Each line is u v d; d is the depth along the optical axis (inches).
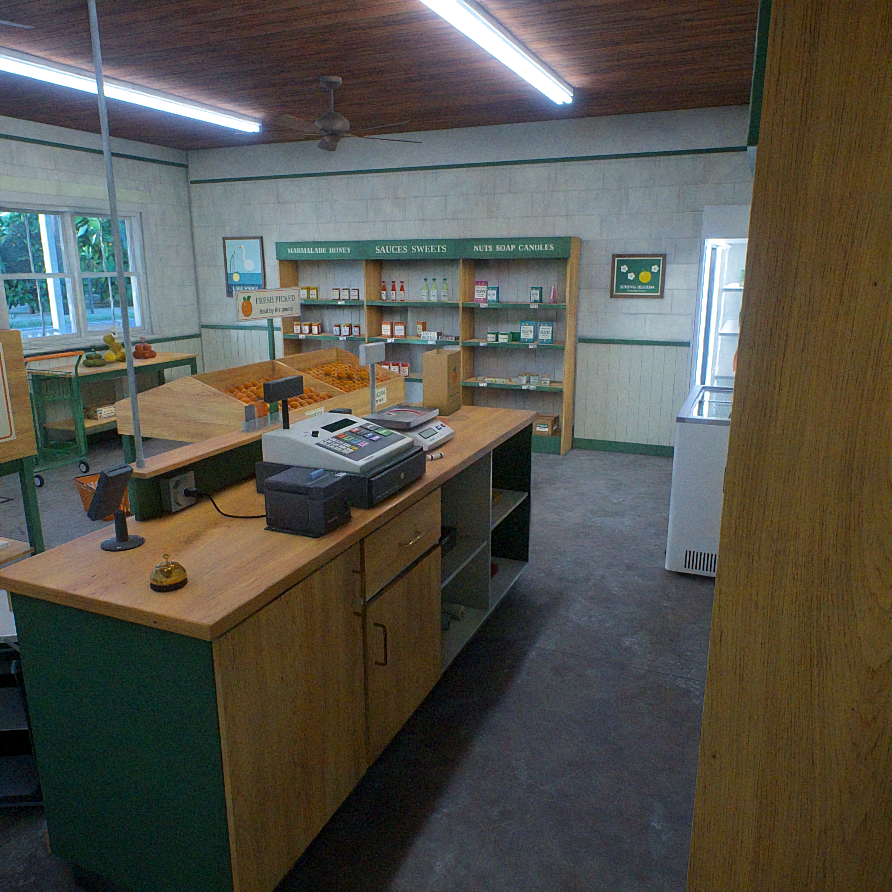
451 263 265.96
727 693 42.17
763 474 38.71
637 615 138.16
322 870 80.43
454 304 255.92
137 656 65.14
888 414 35.77
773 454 38.28
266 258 297.53
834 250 35.13
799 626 39.71
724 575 40.72
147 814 69.68
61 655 69.50
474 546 123.96
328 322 292.38
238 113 227.27
